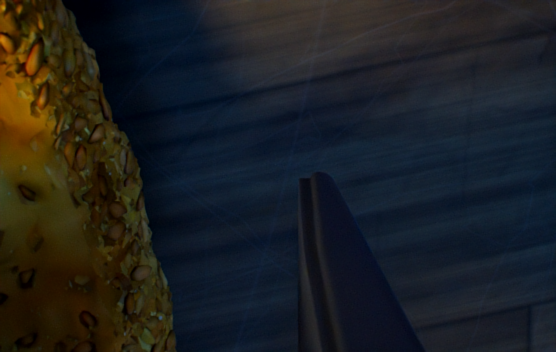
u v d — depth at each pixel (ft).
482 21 0.489
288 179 0.519
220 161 0.508
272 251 0.541
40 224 0.411
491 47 0.497
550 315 0.592
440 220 0.546
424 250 0.555
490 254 0.563
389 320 0.257
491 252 0.562
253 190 0.520
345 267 0.278
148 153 0.500
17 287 0.424
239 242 0.535
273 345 0.574
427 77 0.501
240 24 0.472
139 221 0.440
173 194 0.514
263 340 0.571
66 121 0.398
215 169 0.510
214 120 0.496
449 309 0.579
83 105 0.408
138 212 0.442
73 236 0.416
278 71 0.487
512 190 0.543
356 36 0.484
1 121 0.388
